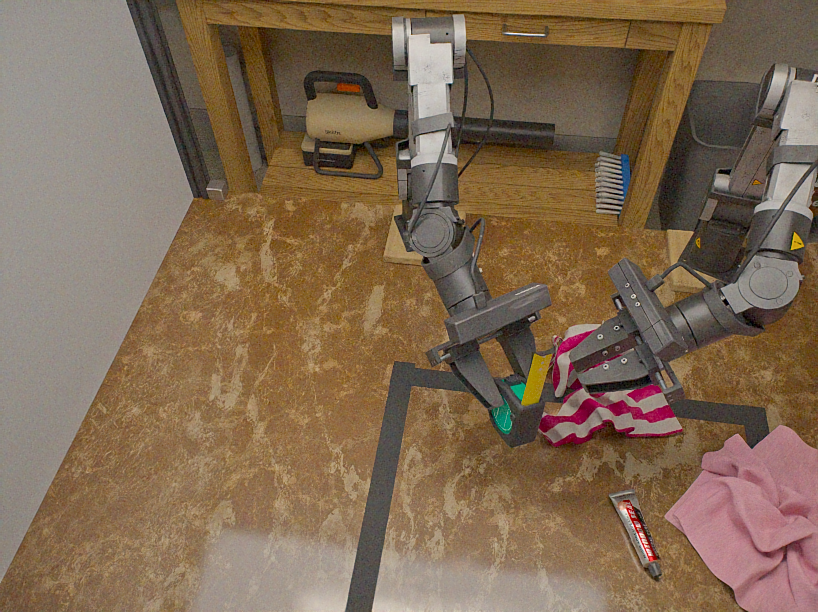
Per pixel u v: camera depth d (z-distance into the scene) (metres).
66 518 0.972
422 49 0.883
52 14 0.901
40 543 0.951
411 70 0.883
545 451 1.021
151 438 1.044
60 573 0.926
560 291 1.205
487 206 2.283
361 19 1.759
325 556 0.933
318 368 1.115
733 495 0.931
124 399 1.086
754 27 2.074
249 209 1.341
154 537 0.953
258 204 1.349
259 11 1.780
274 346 1.143
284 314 1.184
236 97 2.406
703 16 1.613
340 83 2.207
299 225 1.313
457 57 0.907
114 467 1.017
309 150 2.357
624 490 0.983
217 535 0.953
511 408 0.835
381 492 0.986
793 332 1.144
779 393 1.075
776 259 0.770
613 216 2.245
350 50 2.301
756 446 1.014
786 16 2.039
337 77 2.170
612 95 2.301
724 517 0.952
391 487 0.990
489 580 0.910
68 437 1.032
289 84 2.433
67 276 0.987
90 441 1.043
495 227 1.301
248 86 2.462
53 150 0.928
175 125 1.233
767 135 0.963
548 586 0.905
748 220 1.102
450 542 0.941
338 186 2.353
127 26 1.073
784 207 0.743
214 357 1.132
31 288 0.913
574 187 2.331
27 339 0.917
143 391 1.095
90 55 0.988
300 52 2.332
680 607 0.888
